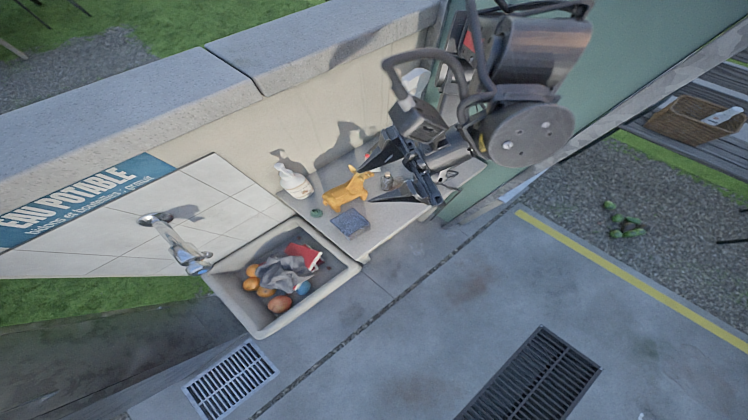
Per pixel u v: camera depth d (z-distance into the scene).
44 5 2.720
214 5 2.717
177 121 0.327
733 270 1.348
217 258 0.759
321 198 0.656
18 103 1.978
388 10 0.429
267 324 0.739
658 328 1.210
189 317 0.943
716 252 1.396
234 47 0.377
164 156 0.374
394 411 1.060
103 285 1.313
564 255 1.383
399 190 0.260
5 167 0.270
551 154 0.175
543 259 1.373
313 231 0.818
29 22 2.554
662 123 1.181
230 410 1.062
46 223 0.344
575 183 1.615
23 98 2.006
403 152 0.282
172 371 0.772
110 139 0.295
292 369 1.132
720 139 1.213
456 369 1.132
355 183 0.535
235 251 0.789
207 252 0.478
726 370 1.129
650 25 0.310
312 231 0.818
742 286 1.308
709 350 1.166
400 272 1.339
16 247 0.343
